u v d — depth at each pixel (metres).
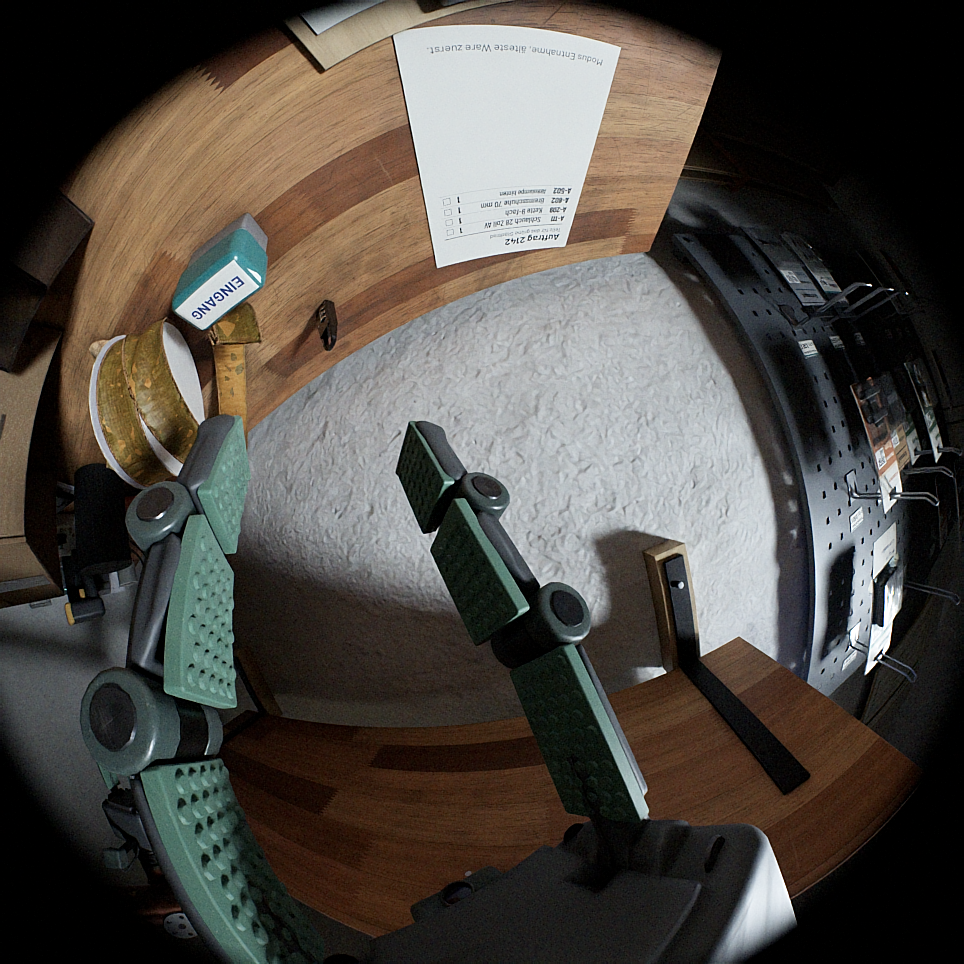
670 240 0.224
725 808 0.062
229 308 0.100
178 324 0.119
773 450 0.216
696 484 0.247
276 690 0.401
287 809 0.147
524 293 0.278
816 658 0.165
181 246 0.066
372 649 0.334
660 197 0.120
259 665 0.407
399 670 0.328
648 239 0.183
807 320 0.138
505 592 0.055
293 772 0.211
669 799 0.094
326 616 0.351
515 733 0.238
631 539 0.266
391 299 0.226
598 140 0.073
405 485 0.098
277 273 0.138
